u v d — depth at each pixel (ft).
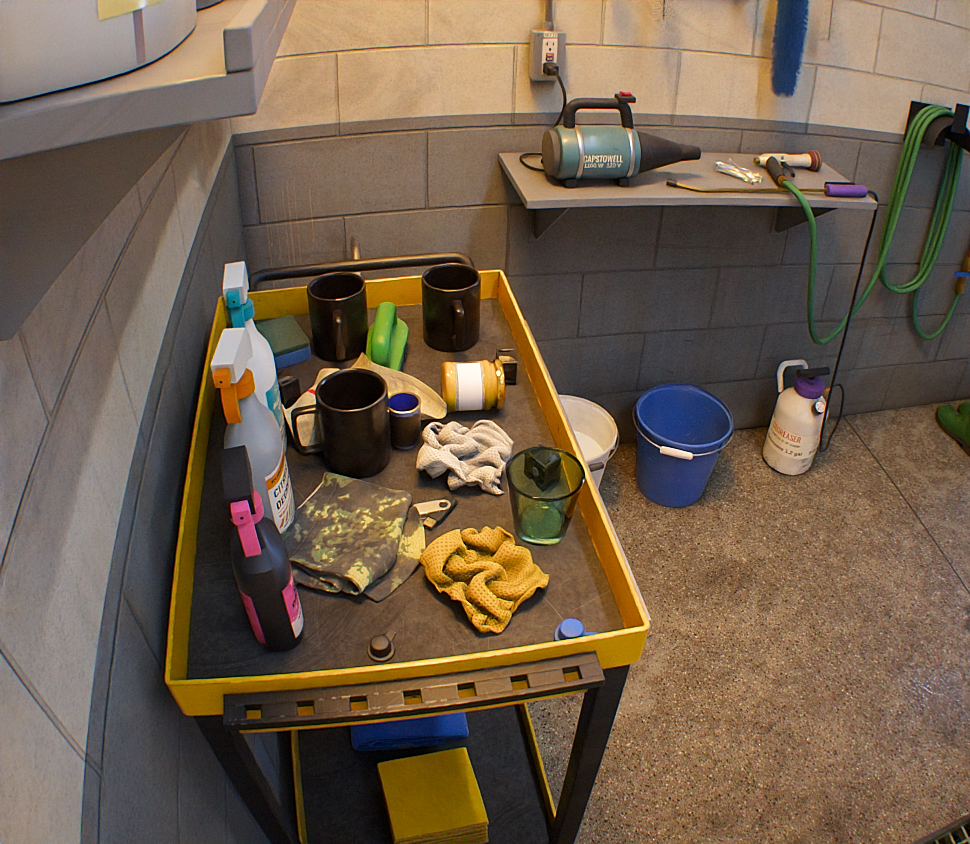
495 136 5.758
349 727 4.859
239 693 2.230
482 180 5.966
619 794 4.962
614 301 6.914
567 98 5.672
